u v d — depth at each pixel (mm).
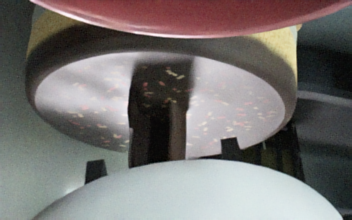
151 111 235
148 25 149
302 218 137
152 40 201
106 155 296
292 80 223
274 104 227
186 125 243
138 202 137
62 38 212
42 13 227
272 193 141
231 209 133
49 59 213
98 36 204
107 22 147
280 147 395
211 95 224
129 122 216
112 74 215
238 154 174
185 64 208
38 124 285
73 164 283
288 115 235
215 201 135
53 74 216
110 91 224
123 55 205
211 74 212
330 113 409
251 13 148
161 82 218
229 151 176
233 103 228
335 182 463
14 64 297
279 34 221
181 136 227
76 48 207
